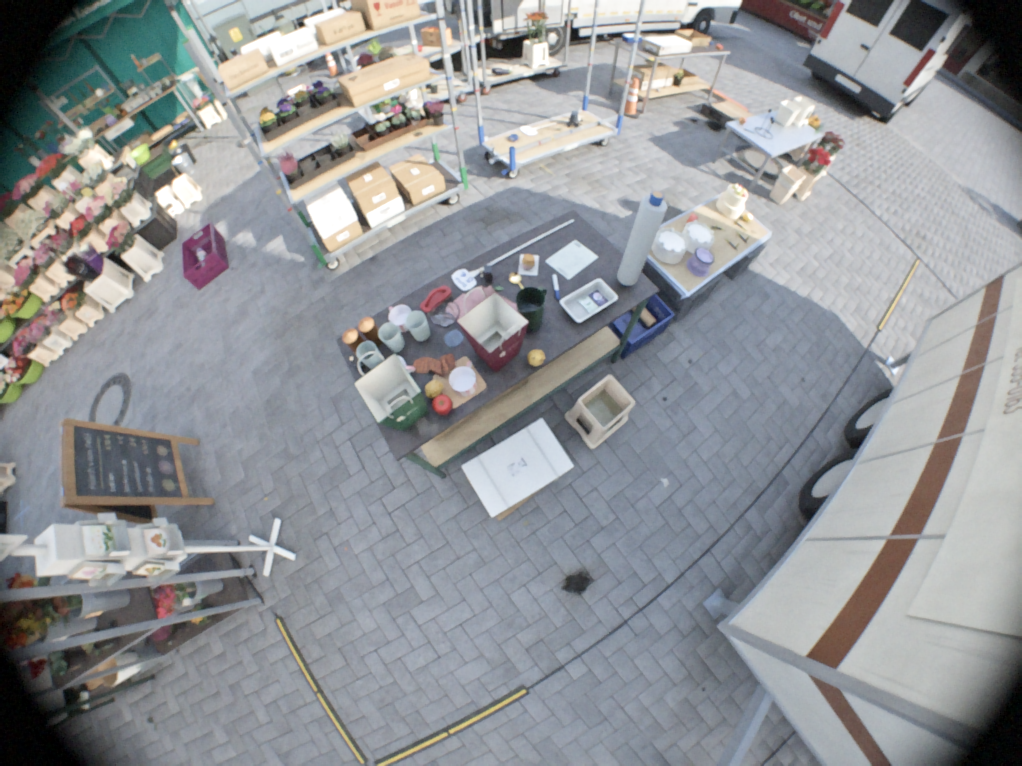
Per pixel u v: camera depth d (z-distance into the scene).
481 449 2.114
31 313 2.152
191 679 1.461
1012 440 0.663
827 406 2.170
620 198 2.919
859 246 2.847
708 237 2.179
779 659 0.877
